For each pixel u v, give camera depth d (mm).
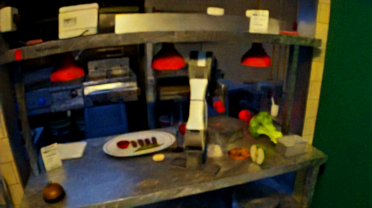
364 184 1182
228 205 1402
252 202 1326
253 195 1382
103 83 2668
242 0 3848
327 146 1369
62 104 2547
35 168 876
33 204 731
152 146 1165
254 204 1312
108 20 3080
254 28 1196
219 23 1163
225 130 1255
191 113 1007
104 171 977
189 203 1283
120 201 832
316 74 1314
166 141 1227
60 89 2448
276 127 1534
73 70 798
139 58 3398
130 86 2858
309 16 1198
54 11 2500
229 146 1260
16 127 819
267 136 1401
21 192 838
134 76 2856
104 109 1940
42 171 924
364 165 1168
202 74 1013
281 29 4381
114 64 3194
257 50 1141
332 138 1328
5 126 716
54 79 776
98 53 3206
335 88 1252
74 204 772
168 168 1038
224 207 1275
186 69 3531
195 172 1025
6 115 716
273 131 1284
